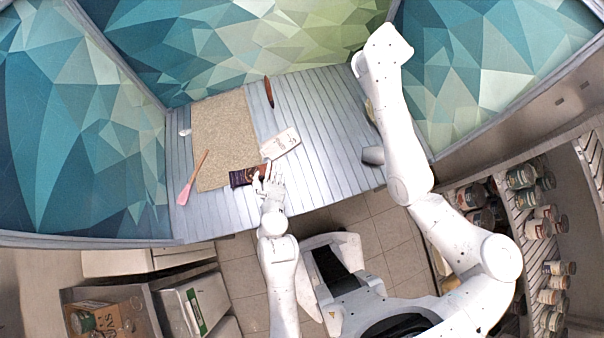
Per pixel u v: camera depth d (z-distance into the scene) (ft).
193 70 2.527
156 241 1.847
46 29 0.619
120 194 1.571
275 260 1.472
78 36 1.015
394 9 2.263
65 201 0.869
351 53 3.220
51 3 0.580
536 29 0.689
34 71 0.597
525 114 1.987
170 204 2.507
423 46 2.174
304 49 2.885
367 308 1.032
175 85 2.630
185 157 2.778
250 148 2.789
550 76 0.712
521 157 1.539
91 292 1.587
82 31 1.057
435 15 1.713
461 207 2.997
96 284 2.030
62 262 1.578
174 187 2.596
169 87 2.607
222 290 3.816
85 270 1.795
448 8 1.482
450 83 1.993
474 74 1.581
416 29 2.139
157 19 1.564
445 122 2.324
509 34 0.966
